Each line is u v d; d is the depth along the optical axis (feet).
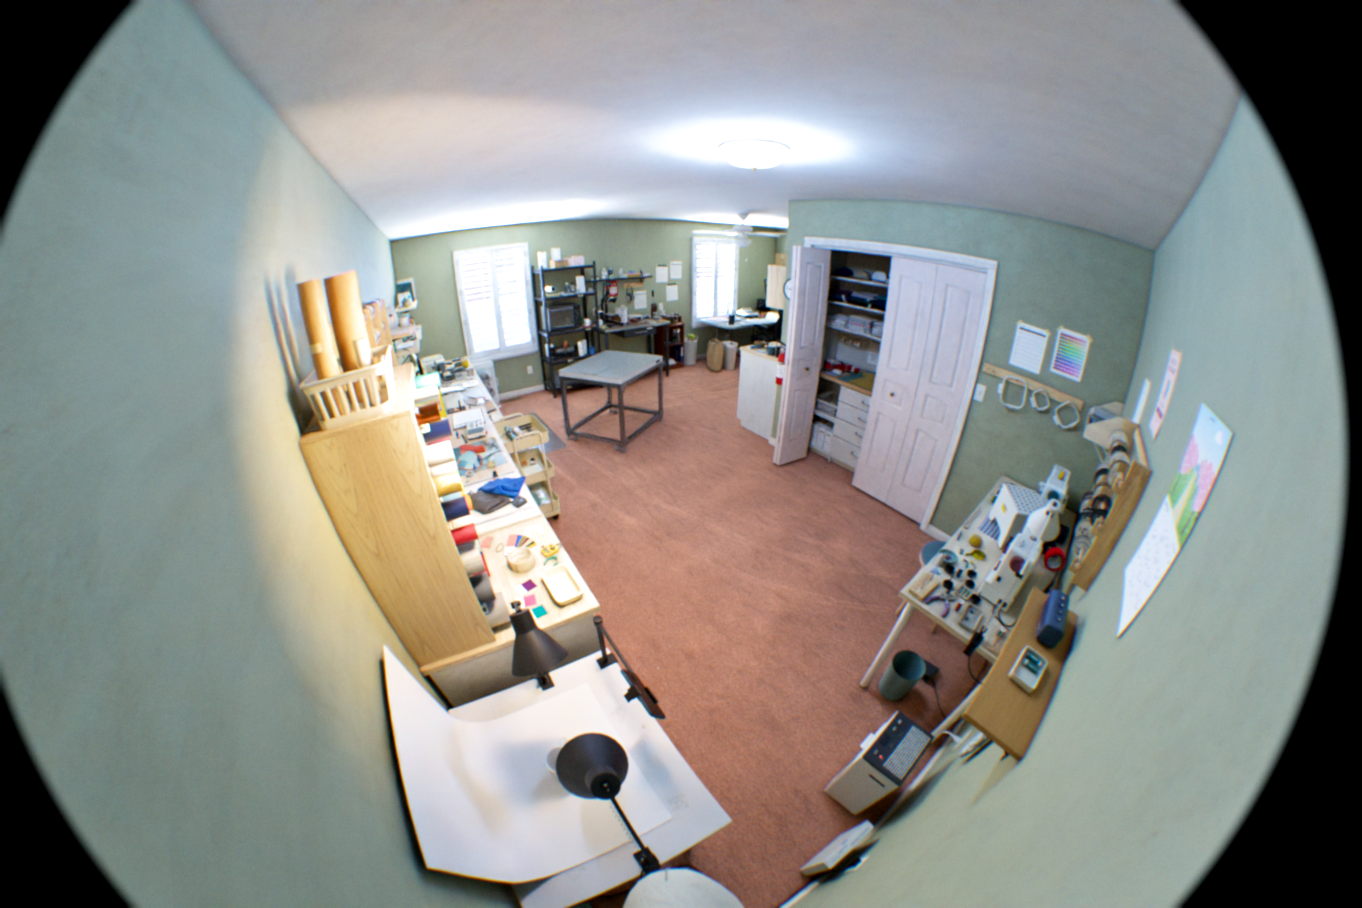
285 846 0.507
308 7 0.610
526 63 2.048
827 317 11.768
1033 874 0.482
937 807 2.274
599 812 2.595
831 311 12.191
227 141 0.907
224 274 1.175
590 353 18.335
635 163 5.997
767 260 23.135
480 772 2.696
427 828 1.415
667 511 10.506
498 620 3.681
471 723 3.180
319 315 1.981
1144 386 2.890
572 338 19.008
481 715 3.381
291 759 0.847
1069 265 4.530
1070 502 5.628
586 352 18.496
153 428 0.660
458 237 14.260
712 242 20.488
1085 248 4.098
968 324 7.004
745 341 24.922
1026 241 5.145
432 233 13.465
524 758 3.012
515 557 4.731
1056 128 1.544
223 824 0.338
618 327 17.992
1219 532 0.545
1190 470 1.015
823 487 11.271
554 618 3.980
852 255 11.333
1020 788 1.207
